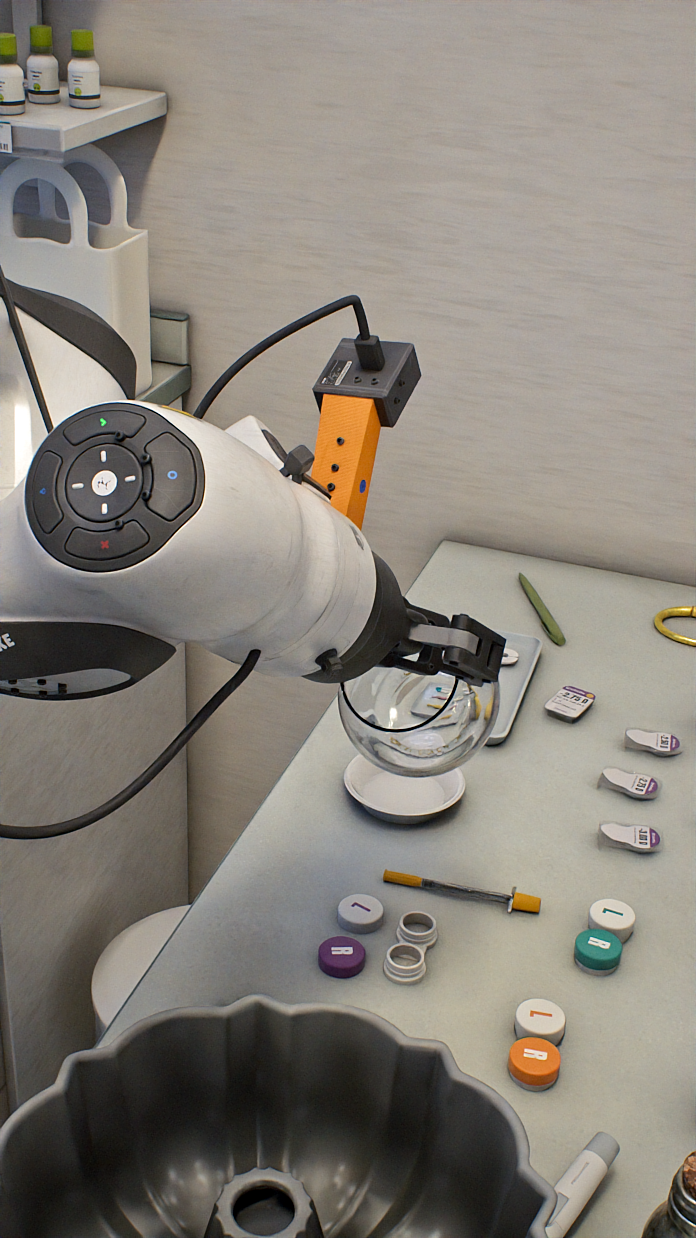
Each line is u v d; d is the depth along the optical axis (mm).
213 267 1441
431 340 1400
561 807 1097
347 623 688
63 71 1400
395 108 1312
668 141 1249
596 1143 785
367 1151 776
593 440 1392
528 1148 691
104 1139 752
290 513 620
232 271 1436
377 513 1504
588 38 1233
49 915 1435
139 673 644
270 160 1372
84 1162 737
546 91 1263
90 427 573
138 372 1402
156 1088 765
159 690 1588
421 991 921
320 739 1162
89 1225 737
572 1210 757
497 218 1327
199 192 1410
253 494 591
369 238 1375
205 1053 768
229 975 926
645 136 1253
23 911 1378
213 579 584
